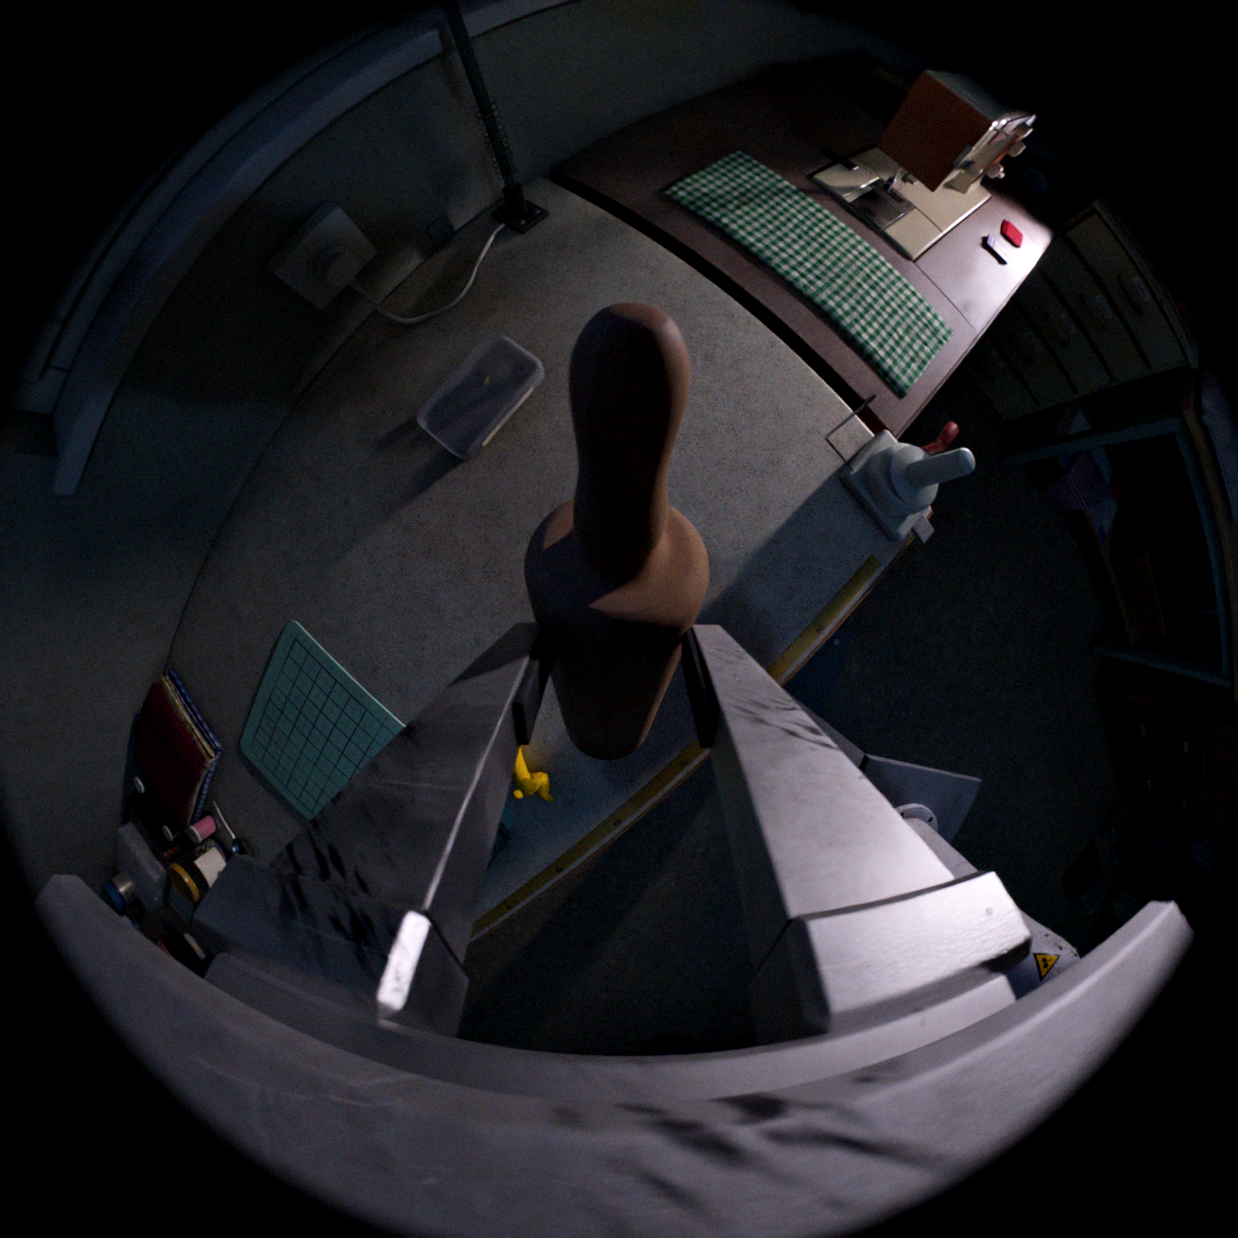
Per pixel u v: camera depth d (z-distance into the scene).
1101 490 0.847
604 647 0.087
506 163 0.268
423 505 0.408
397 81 0.133
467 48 0.115
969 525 1.127
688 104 0.323
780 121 0.322
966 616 1.165
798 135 0.326
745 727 0.062
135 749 0.407
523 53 0.163
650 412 0.053
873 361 0.378
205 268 0.167
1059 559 1.128
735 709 0.066
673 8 0.142
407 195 0.268
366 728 0.437
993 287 0.350
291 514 0.409
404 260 0.348
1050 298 0.523
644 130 0.335
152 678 0.423
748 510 0.404
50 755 0.230
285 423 0.395
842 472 0.388
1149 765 0.943
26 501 0.119
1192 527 0.617
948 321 0.365
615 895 1.303
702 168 0.343
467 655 0.426
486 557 0.414
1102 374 0.533
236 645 0.431
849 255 0.357
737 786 0.055
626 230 0.363
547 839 0.452
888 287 0.361
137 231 0.098
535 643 0.089
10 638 0.138
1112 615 1.147
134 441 0.218
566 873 0.458
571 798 0.444
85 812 0.328
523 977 1.375
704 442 0.396
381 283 0.353
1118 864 1.346
